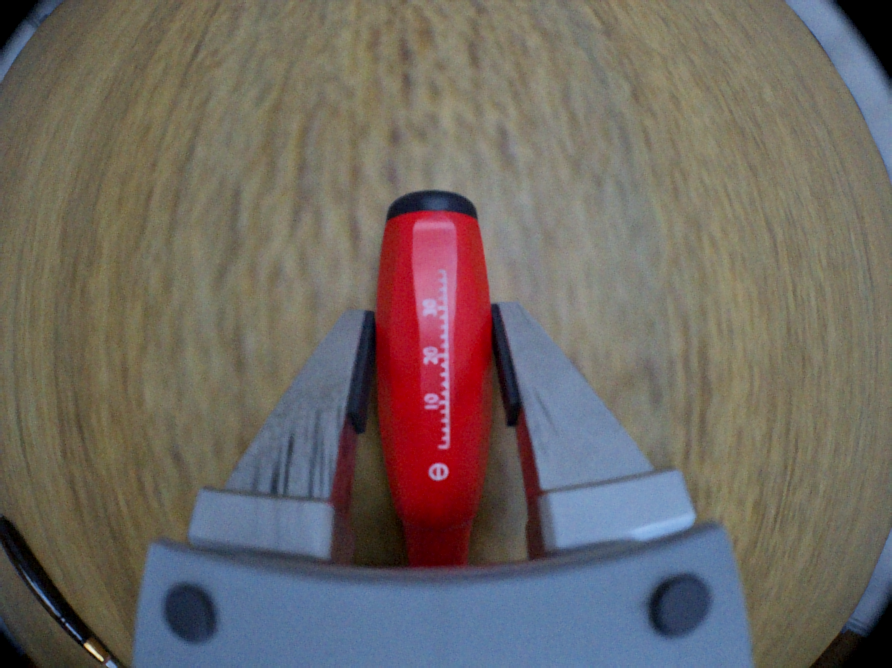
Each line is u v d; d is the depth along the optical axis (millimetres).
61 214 104
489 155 112
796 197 121
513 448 108
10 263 100
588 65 117
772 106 125
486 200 111
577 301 111
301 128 110
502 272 111
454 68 114
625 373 111
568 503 51
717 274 115
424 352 81
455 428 81
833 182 127
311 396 73
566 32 118
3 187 100
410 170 111
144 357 104
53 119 105
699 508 110
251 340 106
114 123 107
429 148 112
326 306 108
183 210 107
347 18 114
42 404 99
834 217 124
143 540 100
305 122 110
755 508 112
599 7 120
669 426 111
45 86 104
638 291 112
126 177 106
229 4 112
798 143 125
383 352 87
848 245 124
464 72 114
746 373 114
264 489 56
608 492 51
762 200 119
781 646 109
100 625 92
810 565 113
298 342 107
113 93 107
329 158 110
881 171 147
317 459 62
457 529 87
